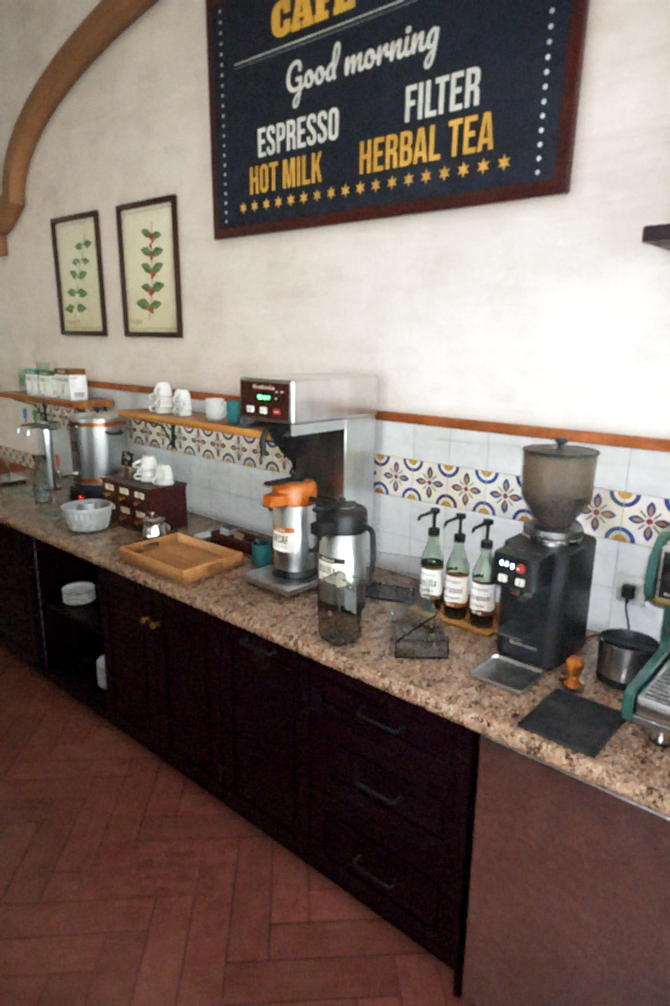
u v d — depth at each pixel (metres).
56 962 1.966
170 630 2.497
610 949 1.504
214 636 2.309
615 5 1.746
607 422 1.941
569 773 1.493
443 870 1.792
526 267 2.018
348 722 1.935
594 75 1.805
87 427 3.262
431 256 2.224
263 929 2.076
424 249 2.237
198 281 3.037
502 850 1.652
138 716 2.783
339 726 1.965
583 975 1.563
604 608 2.036
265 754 2.238
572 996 1.594
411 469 2.420
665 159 1.730
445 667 1.818
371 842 1.969
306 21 2.356
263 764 2.256
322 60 2.340
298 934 2.061
